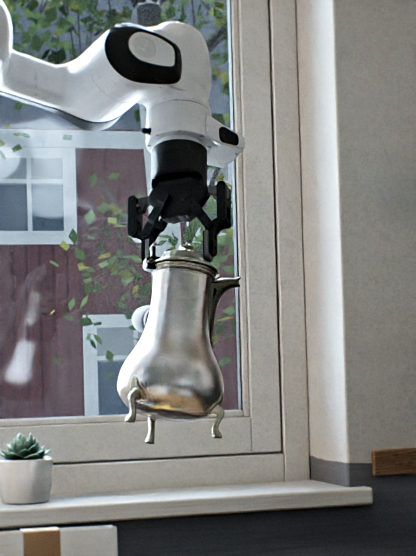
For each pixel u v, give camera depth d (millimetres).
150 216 1909
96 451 2314
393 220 2323
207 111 1953
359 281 2299
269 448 2403
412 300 2326
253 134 2426
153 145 1954
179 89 1942
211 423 2375
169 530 2182
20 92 1933
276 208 2431
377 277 2309
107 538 1577
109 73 1905
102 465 2312
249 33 2433
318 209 2376
